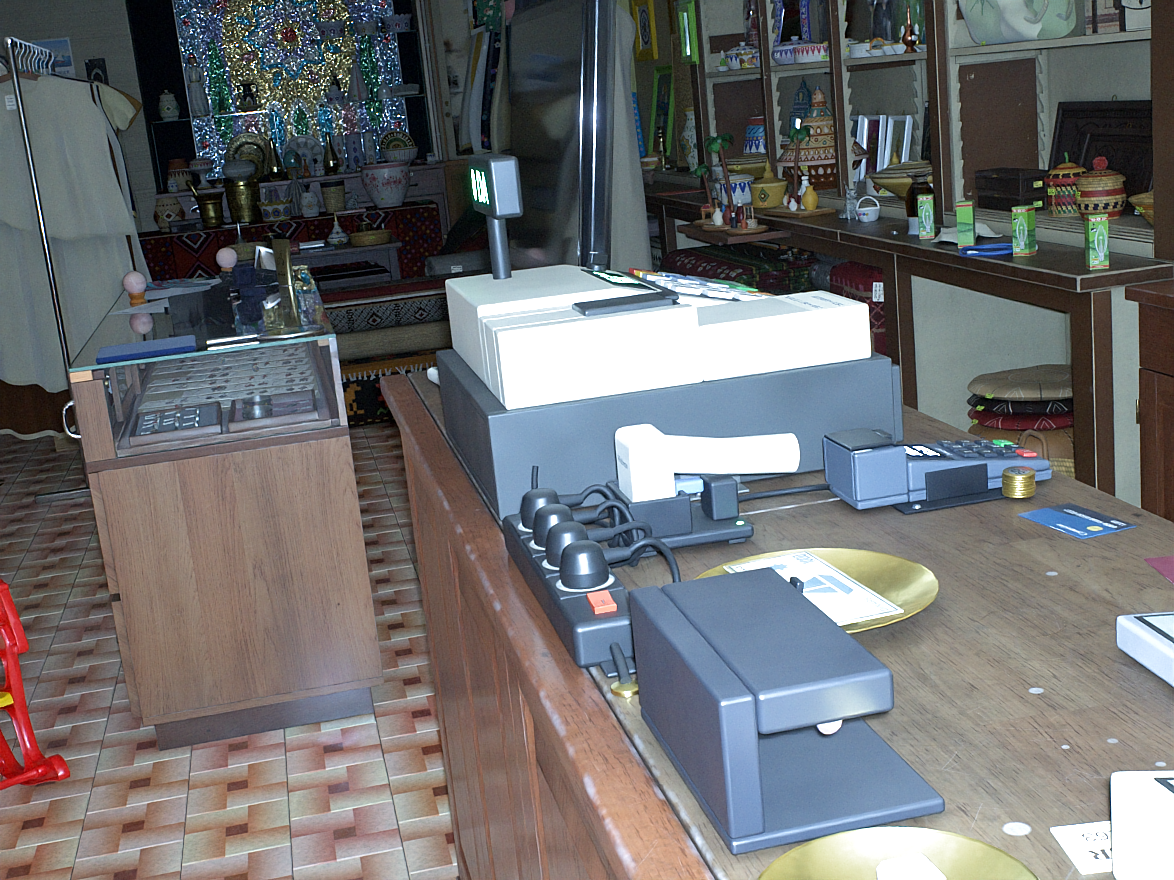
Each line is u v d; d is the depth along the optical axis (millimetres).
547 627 1144
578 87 1847
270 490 3196
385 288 6437
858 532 1295
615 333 1431
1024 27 3606
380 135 10591
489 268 6780
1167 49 2957
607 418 1436
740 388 1459
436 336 6452
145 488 3138
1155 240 3091
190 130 10330
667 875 772
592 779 887
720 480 1309
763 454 1311
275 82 10365
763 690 765
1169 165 3006
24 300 5666
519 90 2248
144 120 9976
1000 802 812
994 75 3980
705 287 1649
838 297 1538
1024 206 3310
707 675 791
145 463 3127
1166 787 689
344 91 10477
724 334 1455
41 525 5299
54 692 3692
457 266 6897
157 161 10048
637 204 5660
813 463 1492
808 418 1481
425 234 9696
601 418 1435
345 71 10451
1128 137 3594
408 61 10552
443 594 1962
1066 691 940
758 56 5450
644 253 5704
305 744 3238
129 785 3125
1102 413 3062
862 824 790
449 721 2175
